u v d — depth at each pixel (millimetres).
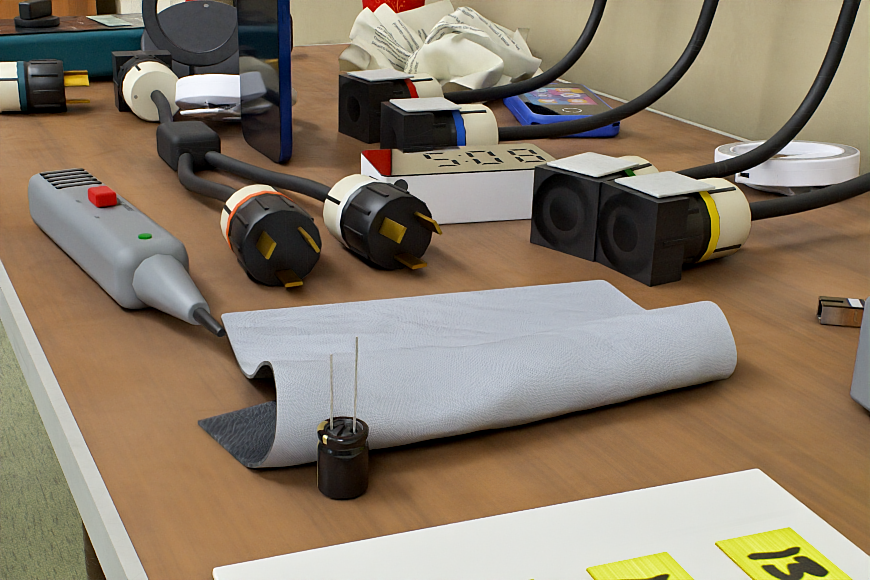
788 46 804
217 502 362
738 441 408
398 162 643
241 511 357
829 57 686
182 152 714
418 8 1093
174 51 909
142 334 483
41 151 761
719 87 872
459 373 403
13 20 1002
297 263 539
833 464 394
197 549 337
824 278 568
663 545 340
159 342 476
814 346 489
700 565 331
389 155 657
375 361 406
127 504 359
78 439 397
